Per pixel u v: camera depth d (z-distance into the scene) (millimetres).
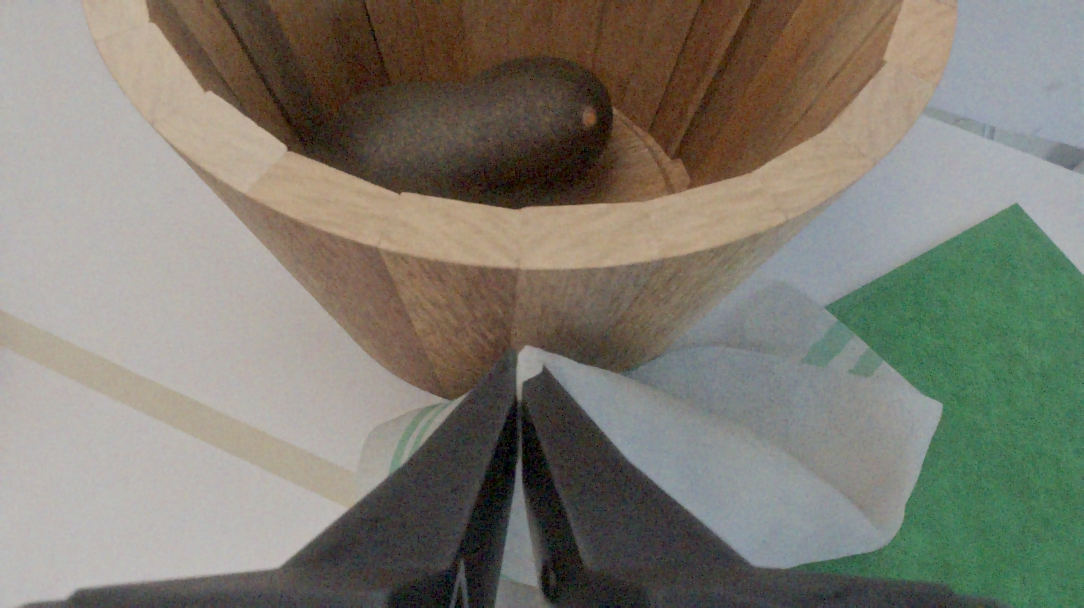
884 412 326
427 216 162
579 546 75
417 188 251
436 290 178
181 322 337
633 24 350
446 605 71
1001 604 51
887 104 185
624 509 81
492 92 253
